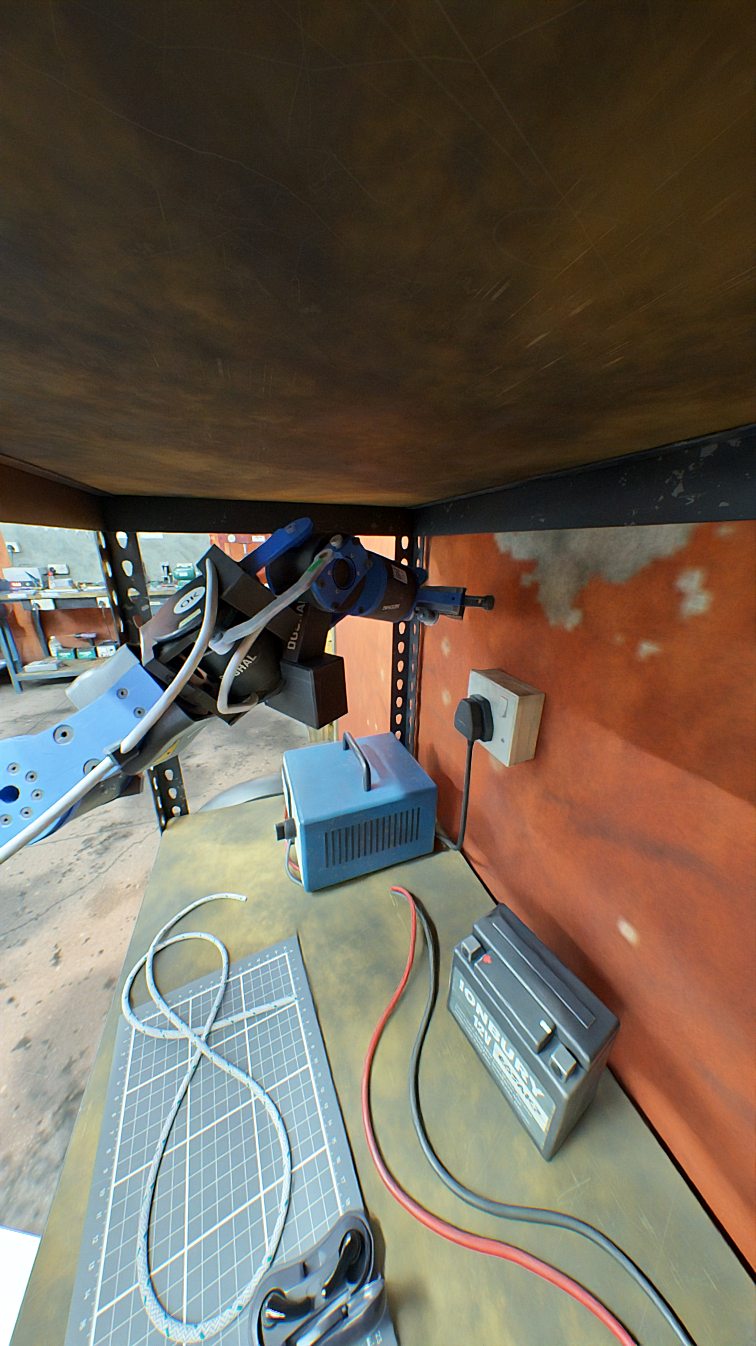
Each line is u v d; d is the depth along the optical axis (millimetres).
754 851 218
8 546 3251
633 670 279
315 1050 326
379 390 145
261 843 557
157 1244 235
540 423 182
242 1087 304
